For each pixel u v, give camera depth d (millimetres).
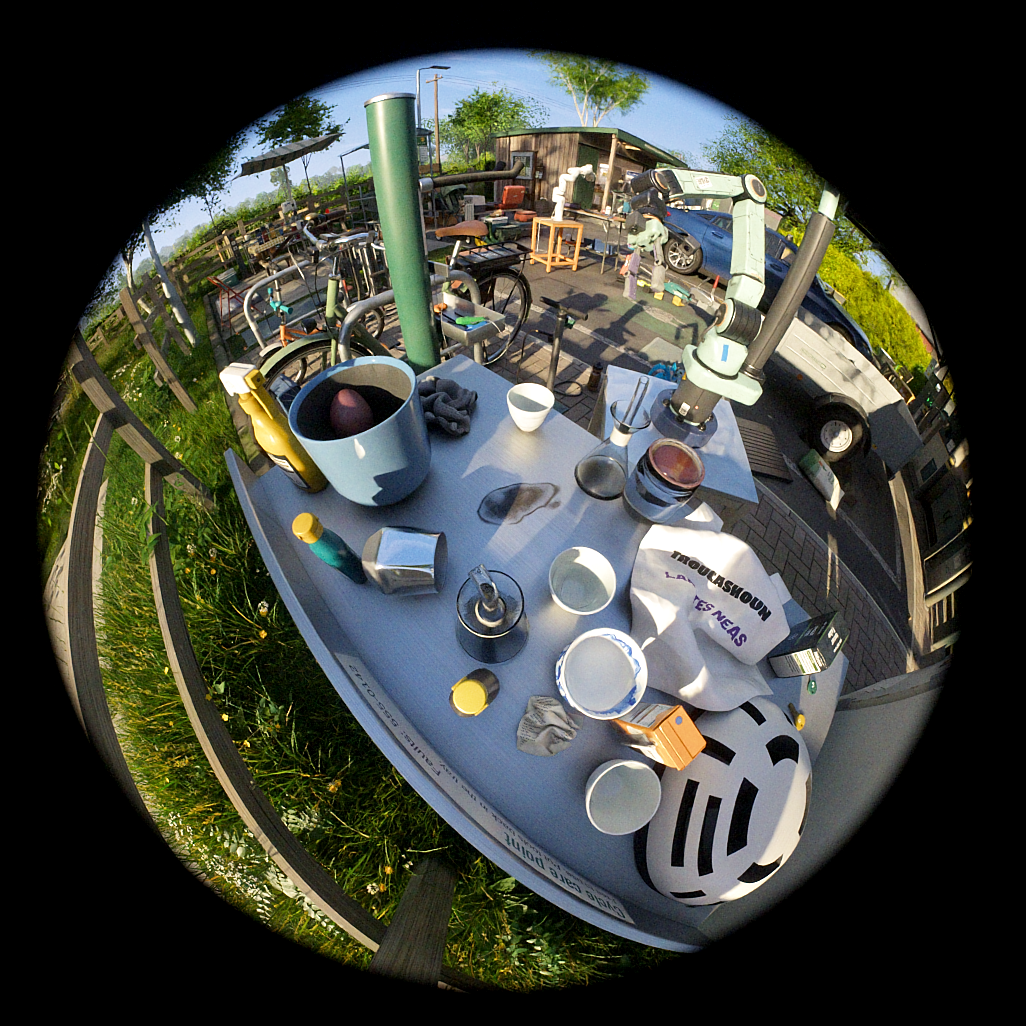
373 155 324
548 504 435
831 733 282
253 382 246
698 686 264
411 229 485
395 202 421
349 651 300
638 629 337
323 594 358
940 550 1075
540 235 4427
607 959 361
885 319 4030
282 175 44341
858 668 986
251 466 1415
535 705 297
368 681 279
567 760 276
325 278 3272
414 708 300
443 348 1568
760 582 310
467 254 1325
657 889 166
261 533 304
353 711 224
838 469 1741
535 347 2163
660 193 273
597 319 2488
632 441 638
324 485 434
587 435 507
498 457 475
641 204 284
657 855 180
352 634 336
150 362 2328
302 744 803
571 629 349
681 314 2792
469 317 767
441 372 587
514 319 2396
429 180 415
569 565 357
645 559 393
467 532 409
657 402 646
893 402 1458
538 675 323
